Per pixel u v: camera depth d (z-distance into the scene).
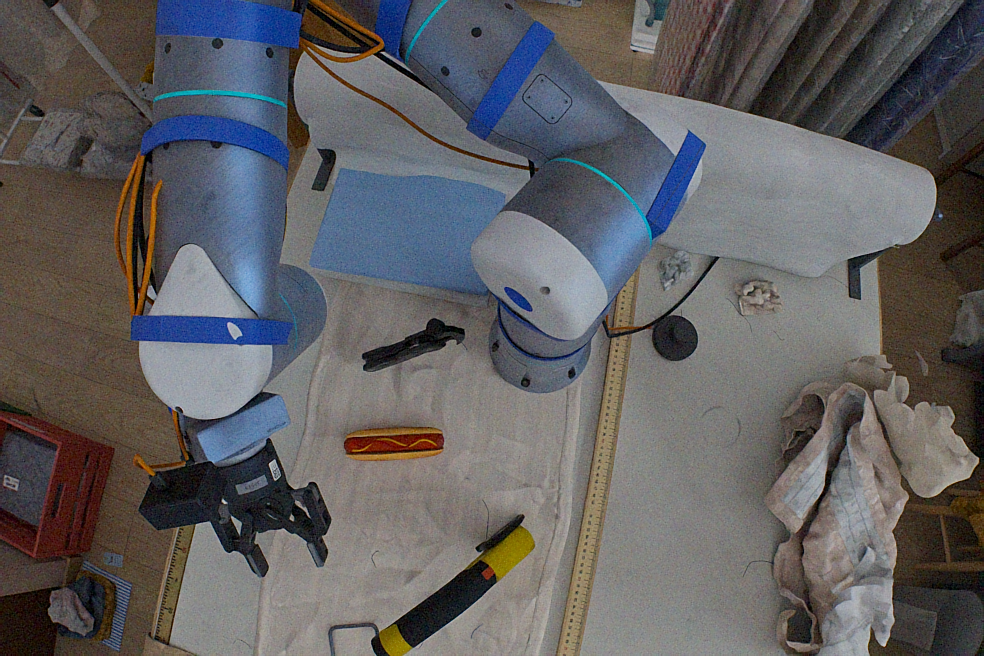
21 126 2.090
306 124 0.761
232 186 0.328
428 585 0.671
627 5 2.174
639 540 0.684
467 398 0.748
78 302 1.778
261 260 0.354
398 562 0.681
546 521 0.694
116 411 1.647
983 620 1.106
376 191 0.791
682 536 0.684
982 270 1.756
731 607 0.651
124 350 1.715
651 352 0.765
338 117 0.656
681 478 0.708
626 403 0.743
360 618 0.657
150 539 1.514
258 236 0.349
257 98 0.328
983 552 1.253
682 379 0.751
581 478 0.712
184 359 0.332
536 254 0.353
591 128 0.380
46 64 1.183
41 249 1.859
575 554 0.680
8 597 1.187
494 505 0.702
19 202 1.942
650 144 0.379
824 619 0.564
